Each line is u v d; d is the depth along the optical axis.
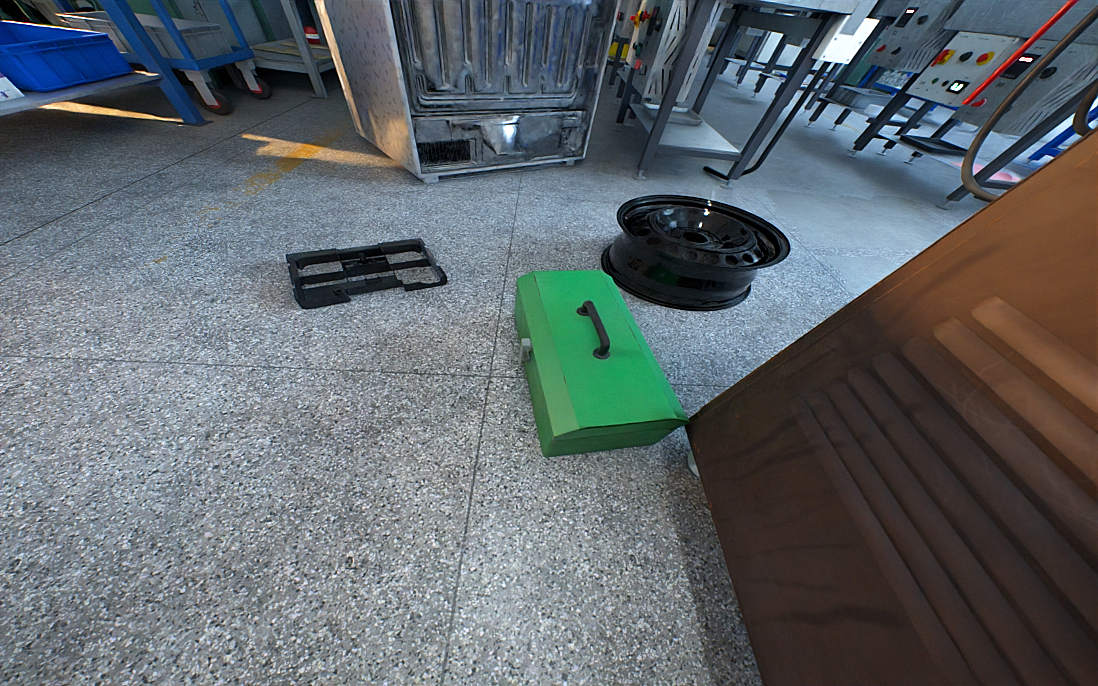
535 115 1.328
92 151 1.218
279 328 0.746
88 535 0.461
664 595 0.483
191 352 0.679
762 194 1.633
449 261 0.985
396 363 0.714
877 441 0.258
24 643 0.387
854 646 0.263
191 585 0.437
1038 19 1.452
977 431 0.202
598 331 0.572
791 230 1.383
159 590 0.430
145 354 0.665
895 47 2.001
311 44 2.146
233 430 0.580
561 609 0.460
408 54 0.980
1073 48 1.330
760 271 1.132
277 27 2.258
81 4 2.402
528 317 0.660
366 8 0.941
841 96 2.535
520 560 0.494
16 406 0.570
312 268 0.898
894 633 0.238
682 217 1.015
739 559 0.395
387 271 0.916
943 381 0.221
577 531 0.528
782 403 0.356
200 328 0.723
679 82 1.270
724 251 0.859
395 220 1.110
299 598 0.439
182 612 0.419
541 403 0.573
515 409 0.667
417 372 0.704
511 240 1.101
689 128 1.737
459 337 0.784
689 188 1.586
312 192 1.181
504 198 1.307
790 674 0.315
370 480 0.548
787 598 0.326
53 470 0.510
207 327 0.727
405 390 0.671
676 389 0.745
